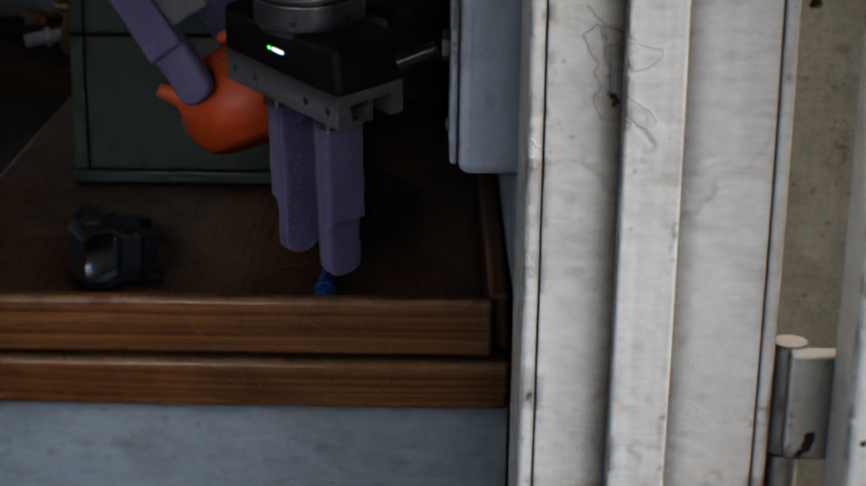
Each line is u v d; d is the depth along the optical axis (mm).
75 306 985
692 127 742
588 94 737
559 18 727
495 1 809
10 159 2828
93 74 1308
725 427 786
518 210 806
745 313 769
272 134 1027
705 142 744
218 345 993
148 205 1282
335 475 1026
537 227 756
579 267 762
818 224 965
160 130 1321
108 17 1294
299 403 998
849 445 745
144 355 993
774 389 790
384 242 1203
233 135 1093
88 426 1015
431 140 1478
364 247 1192
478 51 817
